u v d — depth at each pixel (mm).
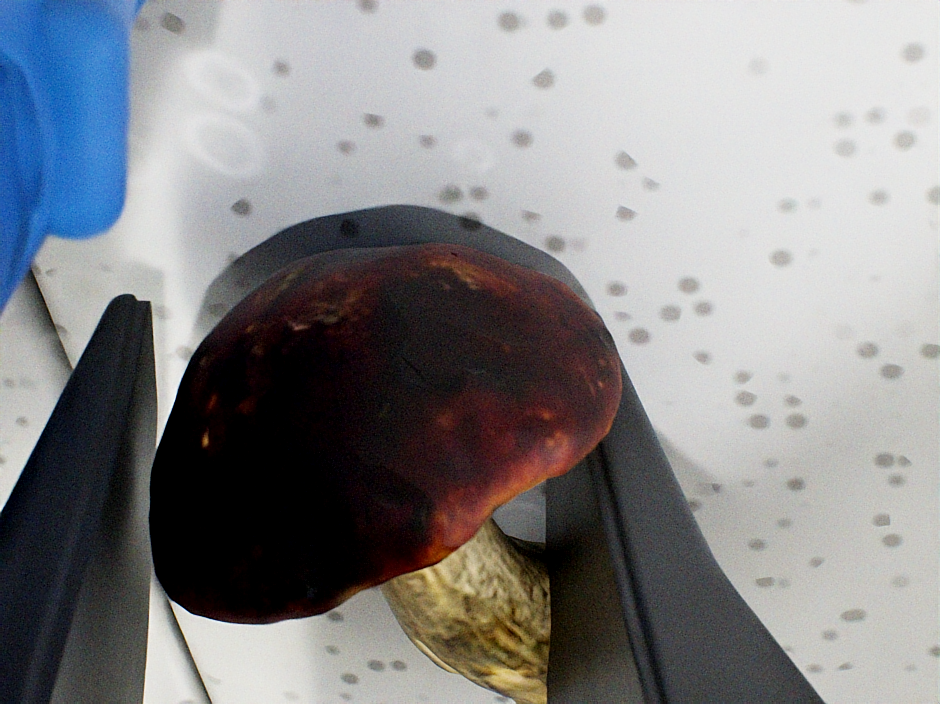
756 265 123
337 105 120
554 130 118
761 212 120
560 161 120
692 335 128
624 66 114
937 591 142
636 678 96
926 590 142
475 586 119
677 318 127
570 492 117
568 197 122
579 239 124
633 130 117
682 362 130
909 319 124
